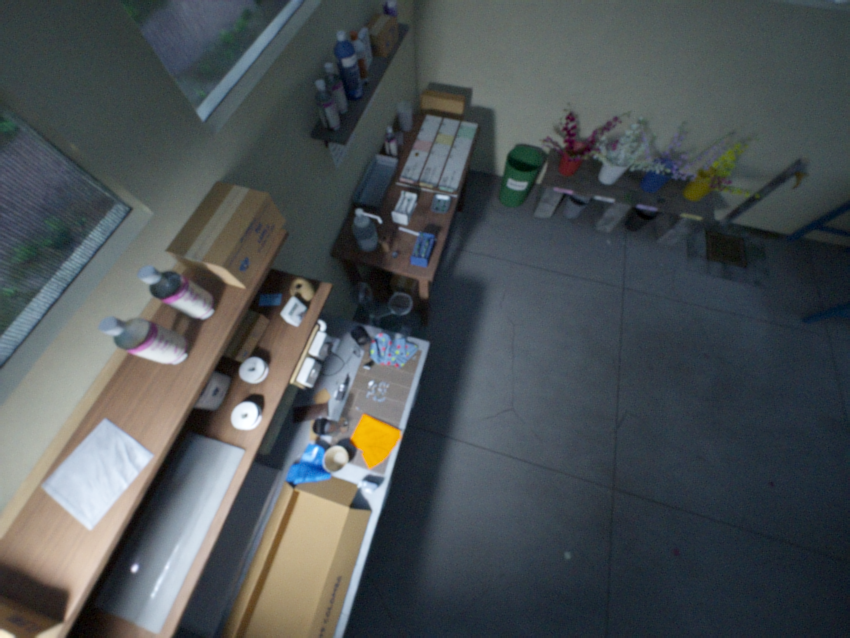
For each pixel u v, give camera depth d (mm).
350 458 1350
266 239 872
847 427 2173
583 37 1999
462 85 2465
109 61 656
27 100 560
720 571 1868
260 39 1075
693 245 2772
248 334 1058
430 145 2132
